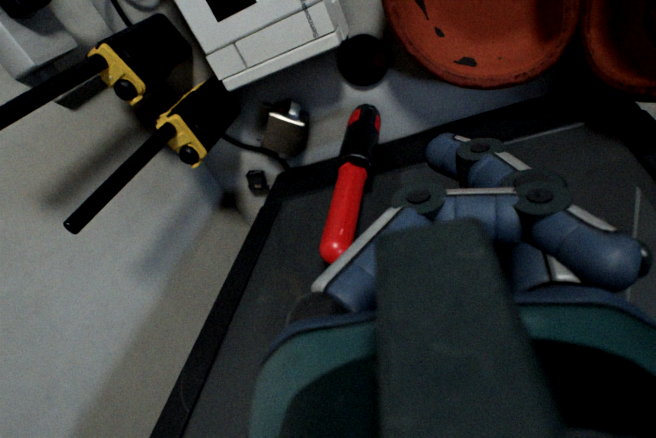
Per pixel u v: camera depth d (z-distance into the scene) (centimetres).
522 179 10.6
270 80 44.0
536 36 34.8
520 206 8.7
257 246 40.4
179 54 40.7
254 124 48.3
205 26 34.9
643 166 27.3
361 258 8.6
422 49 34.0
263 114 47.1
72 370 32.5
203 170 53.9
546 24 33.8
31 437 28.6
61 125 36.0
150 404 38.8
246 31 34.6
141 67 36.0
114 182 30.4
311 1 32.0
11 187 31.0
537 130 35.5
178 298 45.1
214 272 51.8
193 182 51.5
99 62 33.5
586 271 7.4
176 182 48.6
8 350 28.5
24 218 31.4
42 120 34.4
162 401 40.2
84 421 32.5
